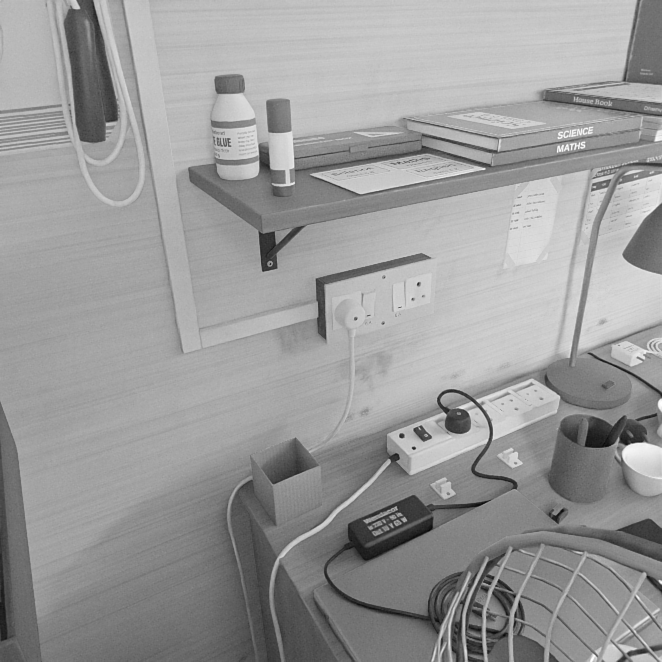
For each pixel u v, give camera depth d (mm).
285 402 897
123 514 836
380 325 879
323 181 606
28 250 637
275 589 873
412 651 628
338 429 895
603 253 1127
